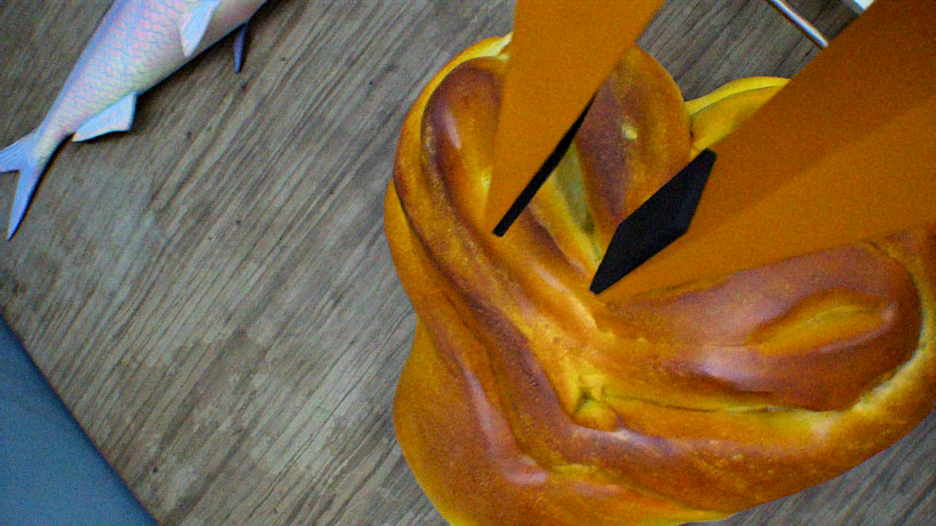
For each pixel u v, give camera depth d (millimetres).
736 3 199
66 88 246
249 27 240
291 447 229
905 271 144
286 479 229
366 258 225
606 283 120
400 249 194
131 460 246
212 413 237
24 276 264
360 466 223
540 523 167
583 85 75
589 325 165
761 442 154
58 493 225
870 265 144
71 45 263
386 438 221
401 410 192
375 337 223
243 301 236
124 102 240
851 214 70
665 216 102
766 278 147
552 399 161
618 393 165
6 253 267
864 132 60
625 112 159
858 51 69
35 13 270
